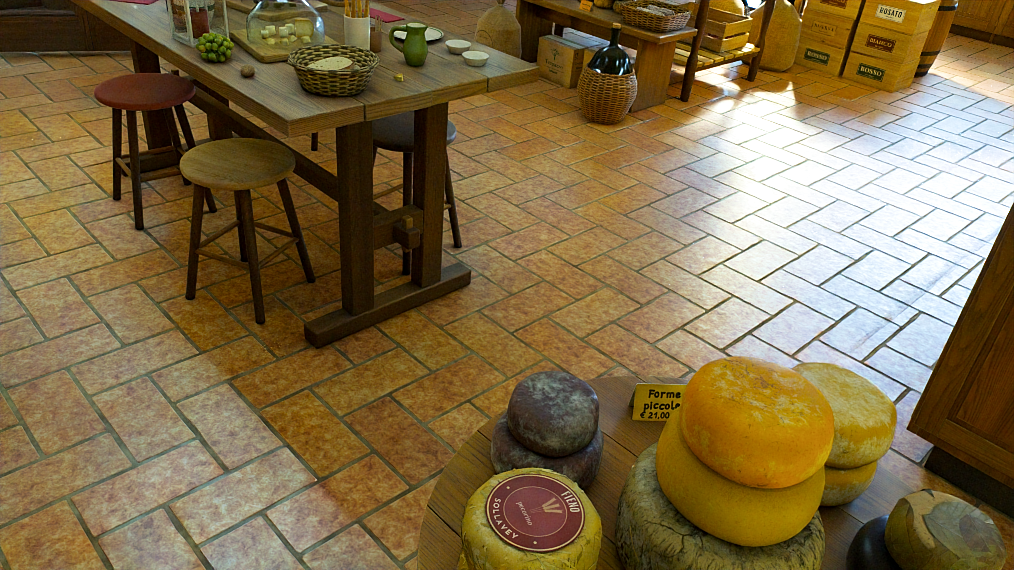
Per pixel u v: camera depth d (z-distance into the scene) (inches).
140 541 66.46
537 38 186.99
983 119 180.28
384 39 92.05
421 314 97.76
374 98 75.23
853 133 165.49
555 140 149.21
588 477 33.51
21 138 131.40
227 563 65.31
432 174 90.53
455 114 156.59
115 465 73.26
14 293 94.79
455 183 129.95
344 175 82.82
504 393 86.25
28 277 97.71
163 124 123.04
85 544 65.78
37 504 68.84
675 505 28.56
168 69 165.56
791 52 196.38
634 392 38.80
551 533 26.54
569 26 176.80
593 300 103.38
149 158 123.75
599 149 147.17
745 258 116.20
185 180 121.07
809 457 25.54
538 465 32.66
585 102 156.38
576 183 133.83
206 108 117.87
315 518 69.93
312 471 74.64
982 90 200.07
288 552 66.69
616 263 112.00
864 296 109.68
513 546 26.07
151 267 101.75
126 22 89.88
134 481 71.85
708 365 28.37
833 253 119.69
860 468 33.89
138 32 88.05
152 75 110.02
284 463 75.11
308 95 74.52
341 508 71.10
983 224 132.64
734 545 27.92
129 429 77.26
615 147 148.59
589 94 154.44
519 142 147.16
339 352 90.14
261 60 81.28
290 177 127.00
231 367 86.34
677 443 28.31
